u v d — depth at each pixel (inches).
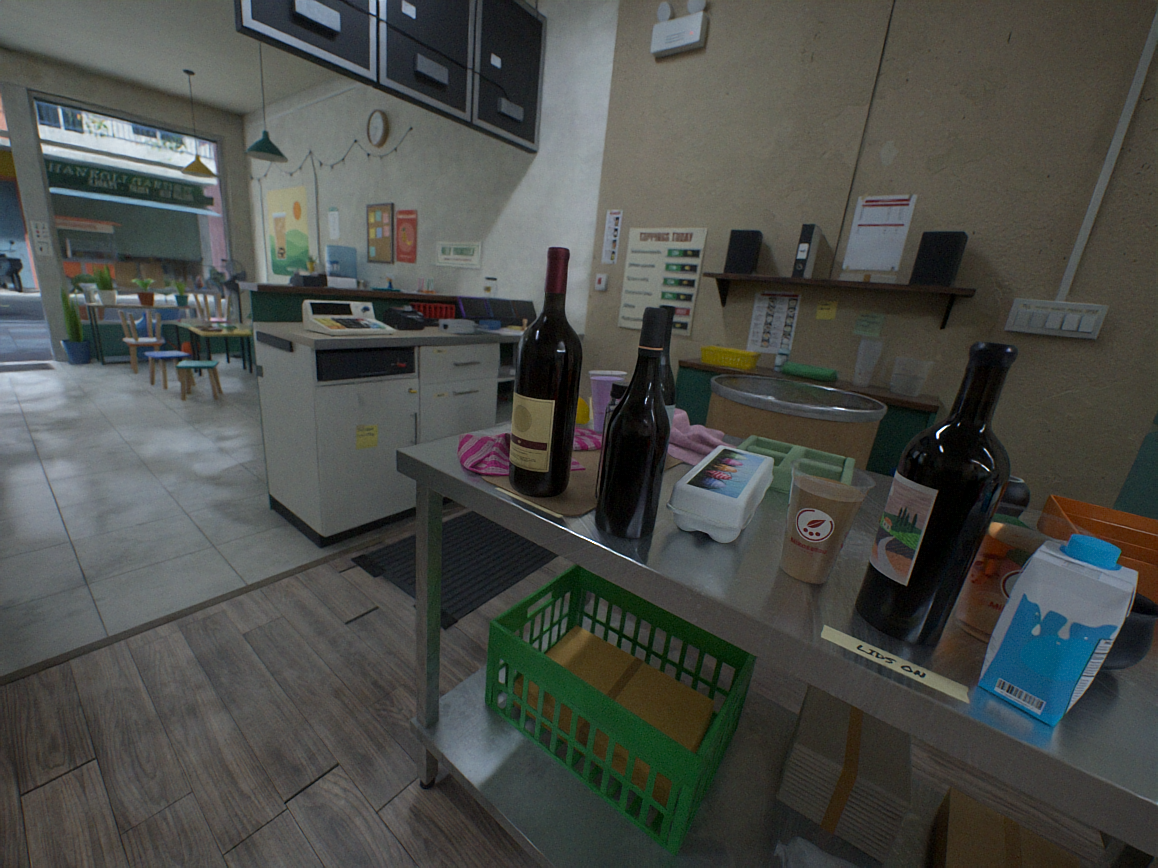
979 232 68.99
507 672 45.50
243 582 69.07
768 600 20.12
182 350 216.61
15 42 153.80
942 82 68.47
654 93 95.65
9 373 166.30
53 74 169.56
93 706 47.58
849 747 35.57
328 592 68.88
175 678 51.98
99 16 133.32
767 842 34.28
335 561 76.45
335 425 72.98
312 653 57.54
